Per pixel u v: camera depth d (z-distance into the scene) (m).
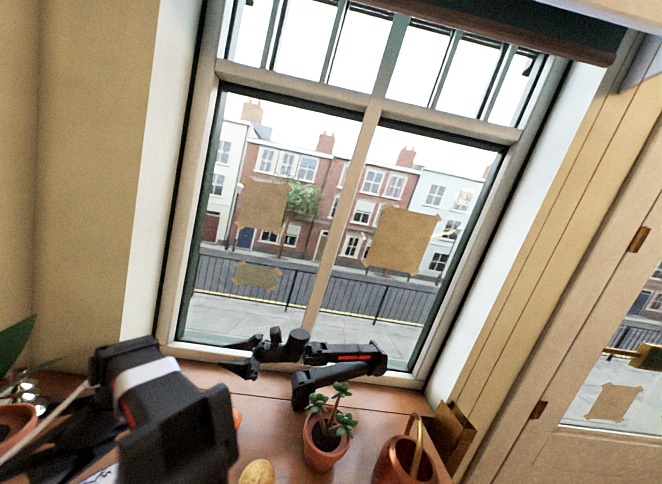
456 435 0.513
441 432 0.561
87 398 0.304
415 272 0.669
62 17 0.390
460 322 0.638
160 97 0.444
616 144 0.473
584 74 0.486
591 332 0.577
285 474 0.395
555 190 0.489
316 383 0.542
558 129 0.509
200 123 0.531
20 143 0.411
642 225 0.522
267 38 0.505
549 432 0.645
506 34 0.390
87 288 0.496
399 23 0.503
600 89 0.449
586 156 0.476
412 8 0.376
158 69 0.423
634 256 0.536
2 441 0.313
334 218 0.591
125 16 0.393
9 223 0.428
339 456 0.384
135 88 0.417
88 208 0.460
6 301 0.457
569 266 0.530
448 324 0.673
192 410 0.190
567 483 0.711
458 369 0.592
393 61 0.519
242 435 0.454
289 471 0.402
